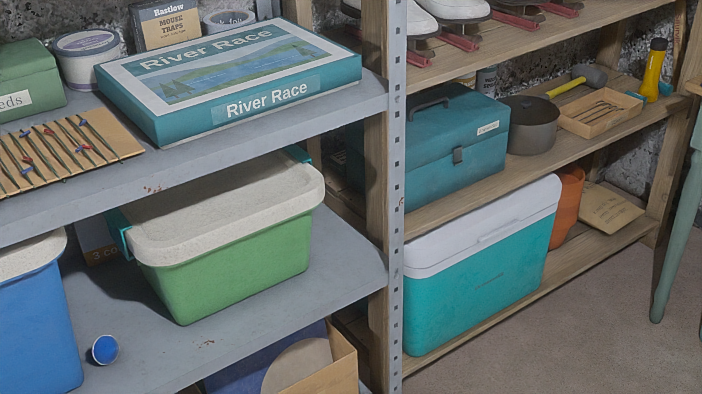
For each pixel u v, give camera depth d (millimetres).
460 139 1591
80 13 1294
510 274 1887
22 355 1066
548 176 1844
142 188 982
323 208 1597
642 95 2031
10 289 994
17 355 1060
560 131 1904
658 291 2007
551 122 1756
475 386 1894
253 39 1257
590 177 2481
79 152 1007
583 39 2242
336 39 1556
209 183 1315
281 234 1296
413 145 1515
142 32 1268
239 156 1055
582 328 2063
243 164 1369
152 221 1216
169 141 1030
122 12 1341
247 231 1207
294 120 1103
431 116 1626
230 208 1242
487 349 2006
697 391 1854
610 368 1931
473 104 1671
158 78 1125
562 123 1911
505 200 1757
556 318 2101
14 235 902
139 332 1281
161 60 1189
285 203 1233
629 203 2272
